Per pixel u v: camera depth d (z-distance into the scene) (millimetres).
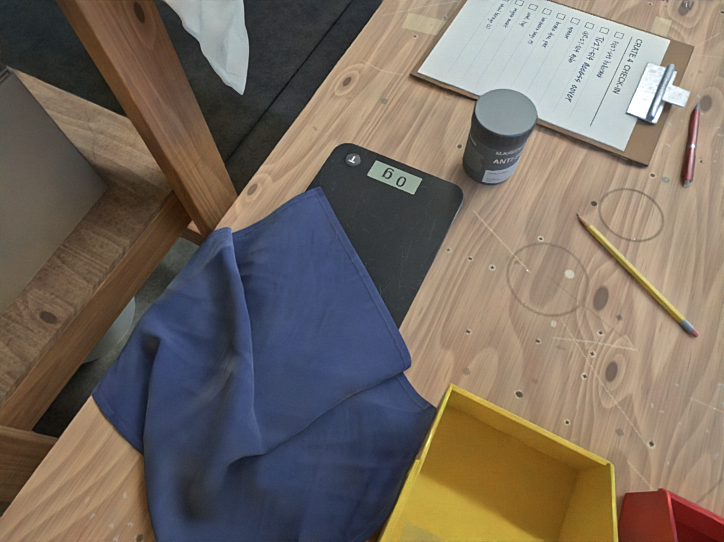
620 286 533
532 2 722
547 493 442
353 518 416
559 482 446
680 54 672
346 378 464
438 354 504
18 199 673
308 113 650
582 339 508
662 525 367
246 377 454
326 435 447
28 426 737
